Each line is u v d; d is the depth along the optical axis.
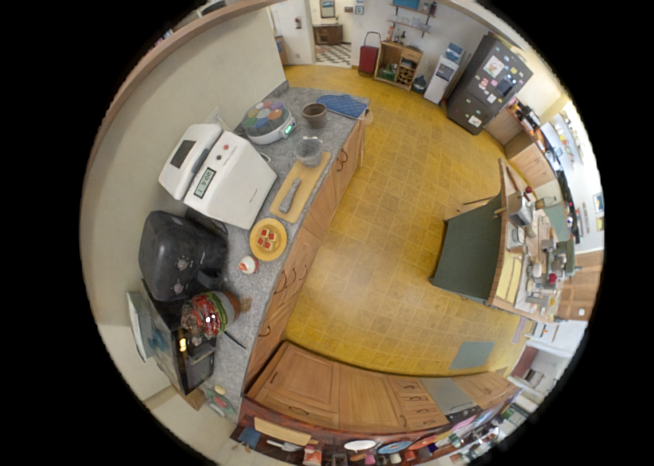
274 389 0.562
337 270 1.384
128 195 0.152
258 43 0.288
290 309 1.152
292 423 0.349
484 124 1.386
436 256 1.405
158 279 0.205
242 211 0.441
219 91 0.344
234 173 0.349
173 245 0.253
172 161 0.258
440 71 1.253
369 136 1.652
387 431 0.362
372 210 1.484
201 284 0.385
